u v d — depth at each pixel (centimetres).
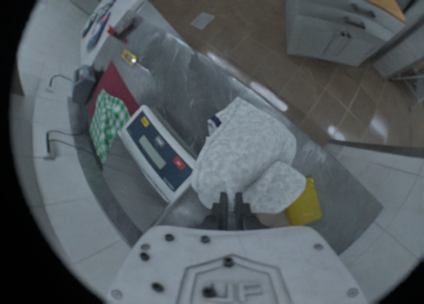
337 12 56.9
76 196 19.5
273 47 123.2
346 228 22.9
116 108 36.8
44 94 20.8
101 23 48.2
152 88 35.7
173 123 33.3
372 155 46.6
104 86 41.2
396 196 20.9
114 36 42.6
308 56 116.0
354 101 105.7
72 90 32.7
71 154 28.3
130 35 42.0
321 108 110.6
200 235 5.4
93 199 26.1
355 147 64.4
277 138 22.3
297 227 6.0
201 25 143.7
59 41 41.6
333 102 109.3
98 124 39.4
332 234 23.4
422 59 41.0
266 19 128.3
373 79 103.5
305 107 112.9
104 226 21.7
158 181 26.5
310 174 27.1
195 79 33.7
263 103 30.5
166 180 26.7
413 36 38.5
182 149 30.6
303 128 111.3
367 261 12.1
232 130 23.2
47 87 23.0
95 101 41.7
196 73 33.9
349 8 49.9
